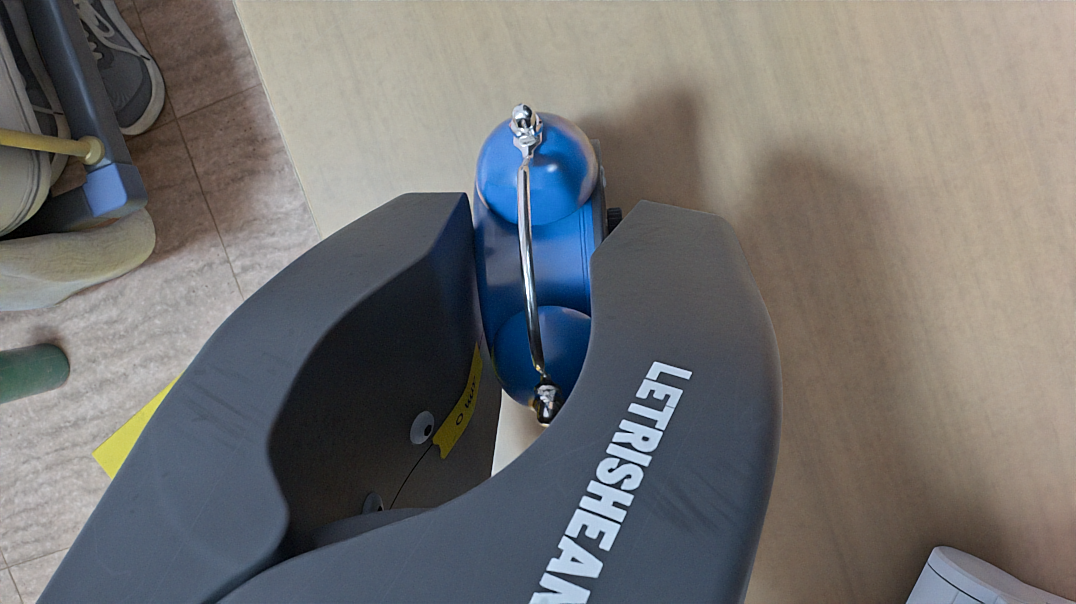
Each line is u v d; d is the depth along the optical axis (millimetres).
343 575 74
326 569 75
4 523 1084
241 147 983
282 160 978
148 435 90
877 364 203
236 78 974
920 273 199
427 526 77
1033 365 198
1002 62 191
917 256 199
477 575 73
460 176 211
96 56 923
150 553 78
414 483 137
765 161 201
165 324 1021
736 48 198
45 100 978
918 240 198
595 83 204
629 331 98
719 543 73
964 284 198
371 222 130
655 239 119
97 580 76
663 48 201
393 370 120
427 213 132
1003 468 202
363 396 114
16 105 658
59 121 987
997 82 192
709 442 82
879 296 201
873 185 198
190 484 84
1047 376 198
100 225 1017
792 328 204
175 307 1017
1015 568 204
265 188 985
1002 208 195
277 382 94
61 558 1079
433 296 124
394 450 127
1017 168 193
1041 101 191
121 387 1039
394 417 124
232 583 76
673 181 204
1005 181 194
